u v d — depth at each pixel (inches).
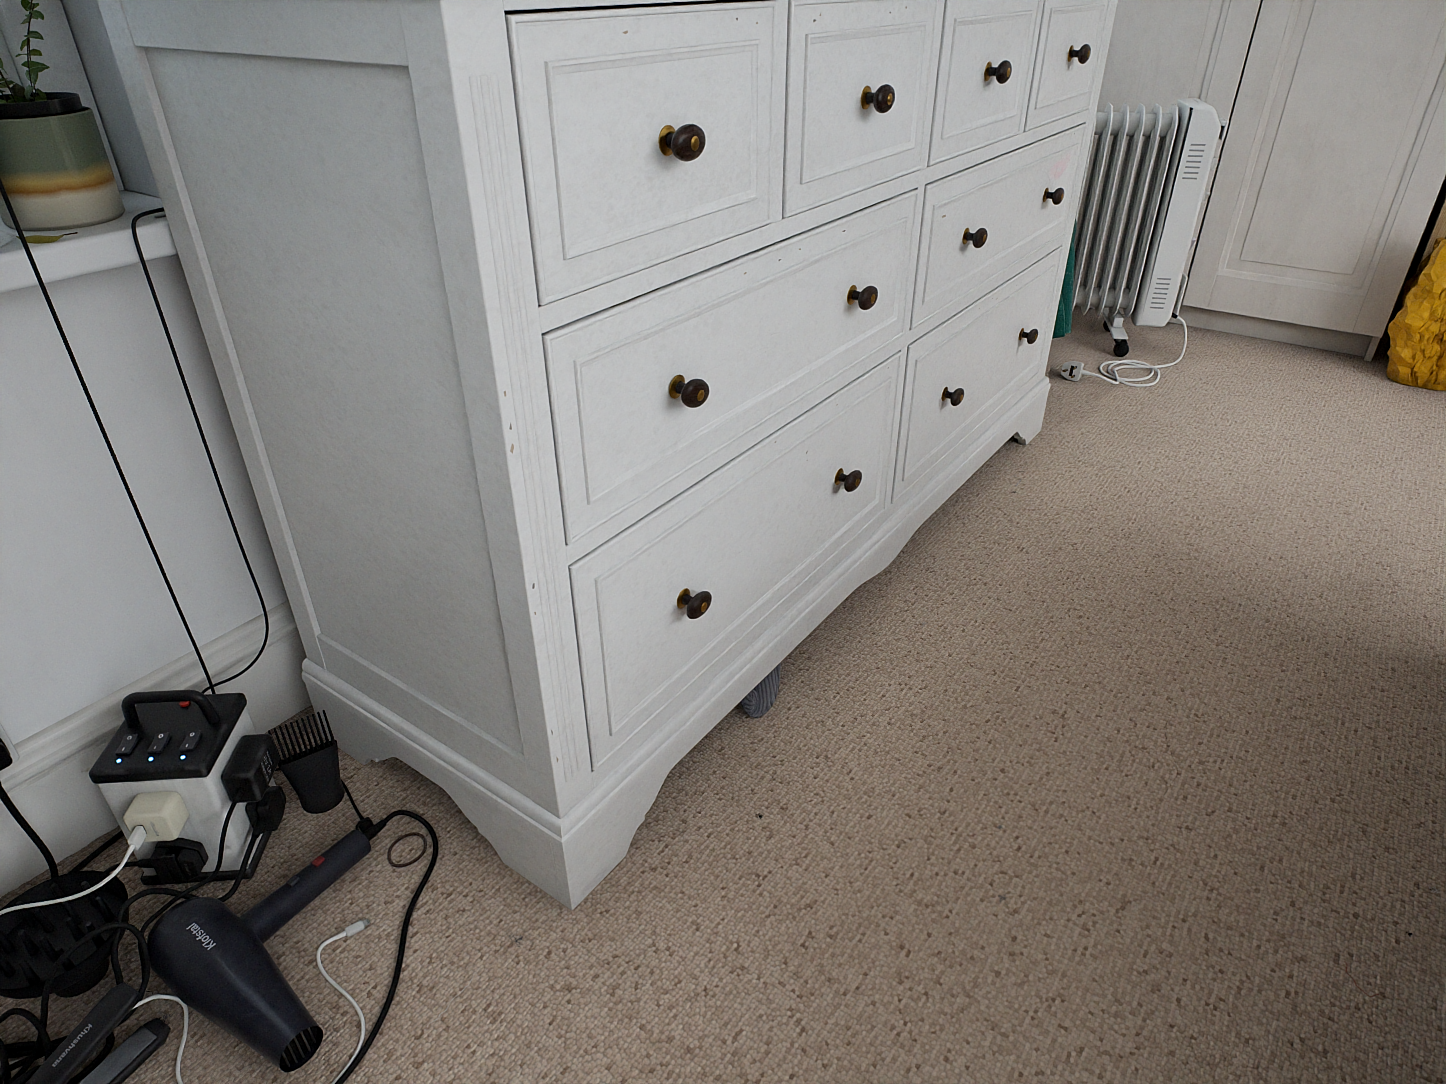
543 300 28.73
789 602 51.22
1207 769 48.15
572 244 29.11
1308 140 91.48
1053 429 83.53
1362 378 93.24
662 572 39.45
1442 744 49.56
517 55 25.10
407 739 43.93
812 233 40.73
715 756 49.20
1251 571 63.80
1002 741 50.00
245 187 32.39
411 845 44.34
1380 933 39.95
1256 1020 36.70
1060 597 61.34
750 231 36.99
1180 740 49.96
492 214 26.11
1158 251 93.84
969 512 70.96
